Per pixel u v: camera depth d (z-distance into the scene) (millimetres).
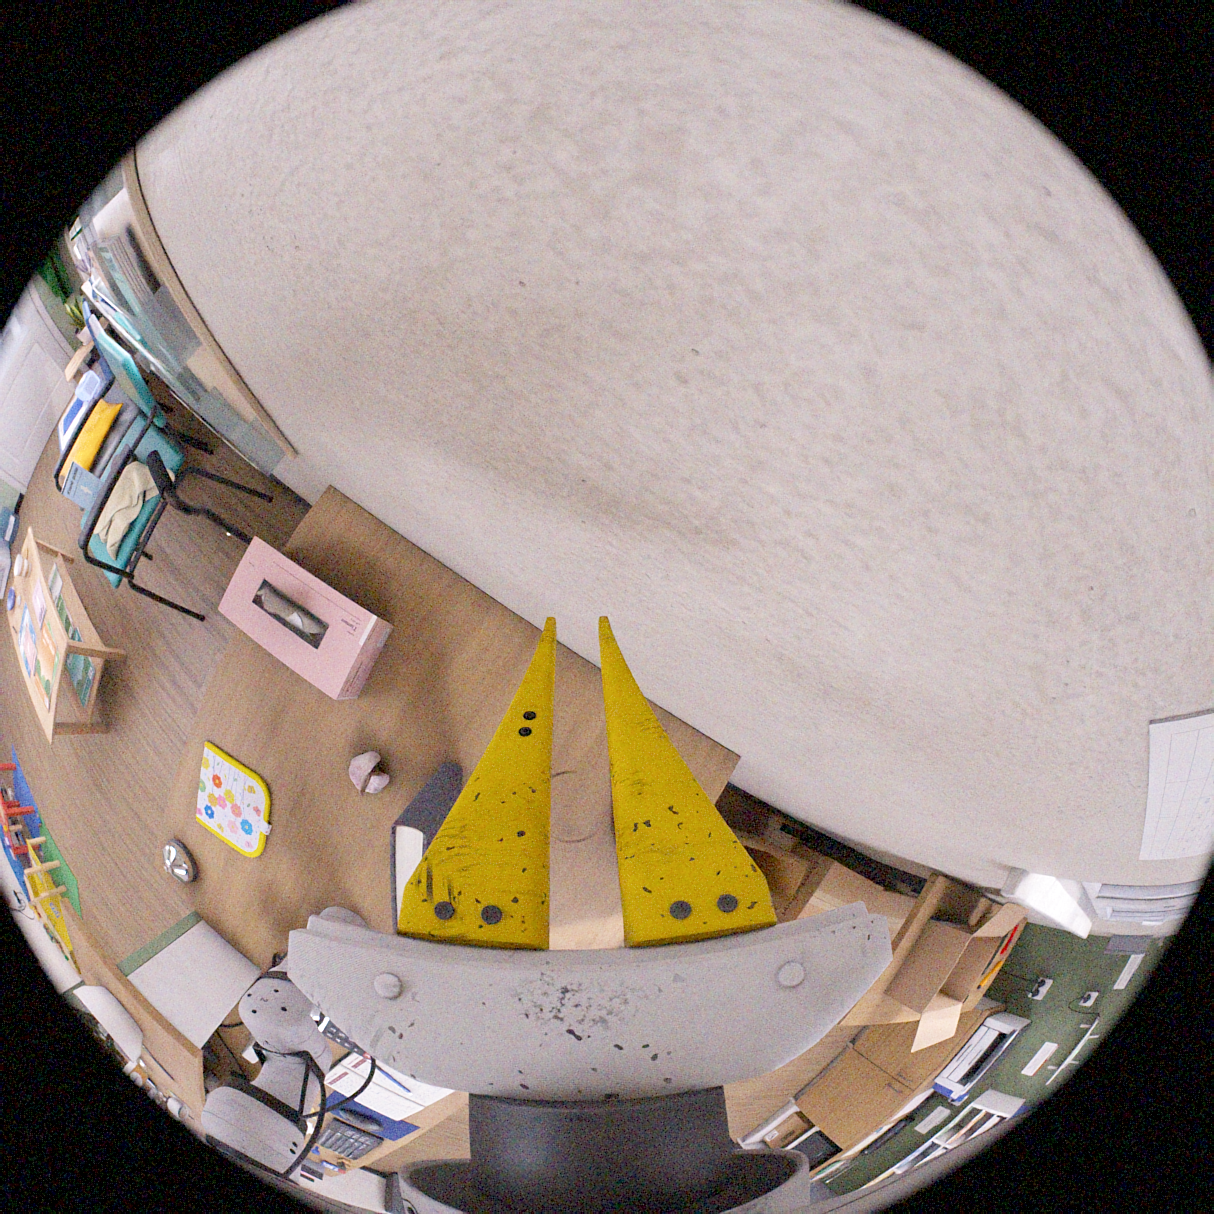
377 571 592
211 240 105
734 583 192
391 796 548
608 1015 55
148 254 99
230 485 998
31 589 532
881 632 151
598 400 133
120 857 810
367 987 54
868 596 139
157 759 995
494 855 90
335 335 170
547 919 84
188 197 59
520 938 73
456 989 58
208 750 484
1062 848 182
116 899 716
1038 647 92
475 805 102
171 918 841
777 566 160
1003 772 169
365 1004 51
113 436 702
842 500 110
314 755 533
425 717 576
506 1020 53
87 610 957
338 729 548
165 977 205
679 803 104
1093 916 422
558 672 621
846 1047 1290
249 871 470
